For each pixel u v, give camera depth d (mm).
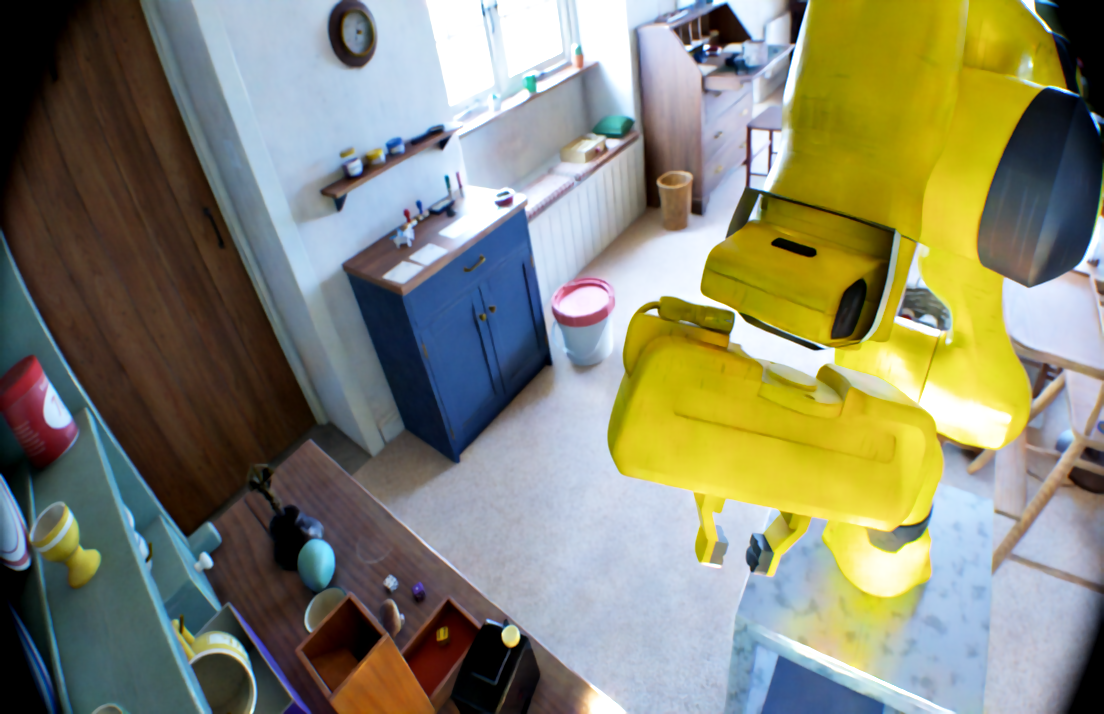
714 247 244
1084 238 231
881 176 232
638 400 286
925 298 2291
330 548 833
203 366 2132
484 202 2232
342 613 593
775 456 296
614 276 3156
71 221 1620
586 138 3277
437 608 732
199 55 1562
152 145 1783
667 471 298
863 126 228
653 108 3376
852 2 222
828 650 762
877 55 218
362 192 2052
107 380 1836
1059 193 224
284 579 847
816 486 301
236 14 1528
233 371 2243
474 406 2269
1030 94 239
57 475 590
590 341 2504
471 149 2923
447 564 817
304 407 2566
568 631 1647
